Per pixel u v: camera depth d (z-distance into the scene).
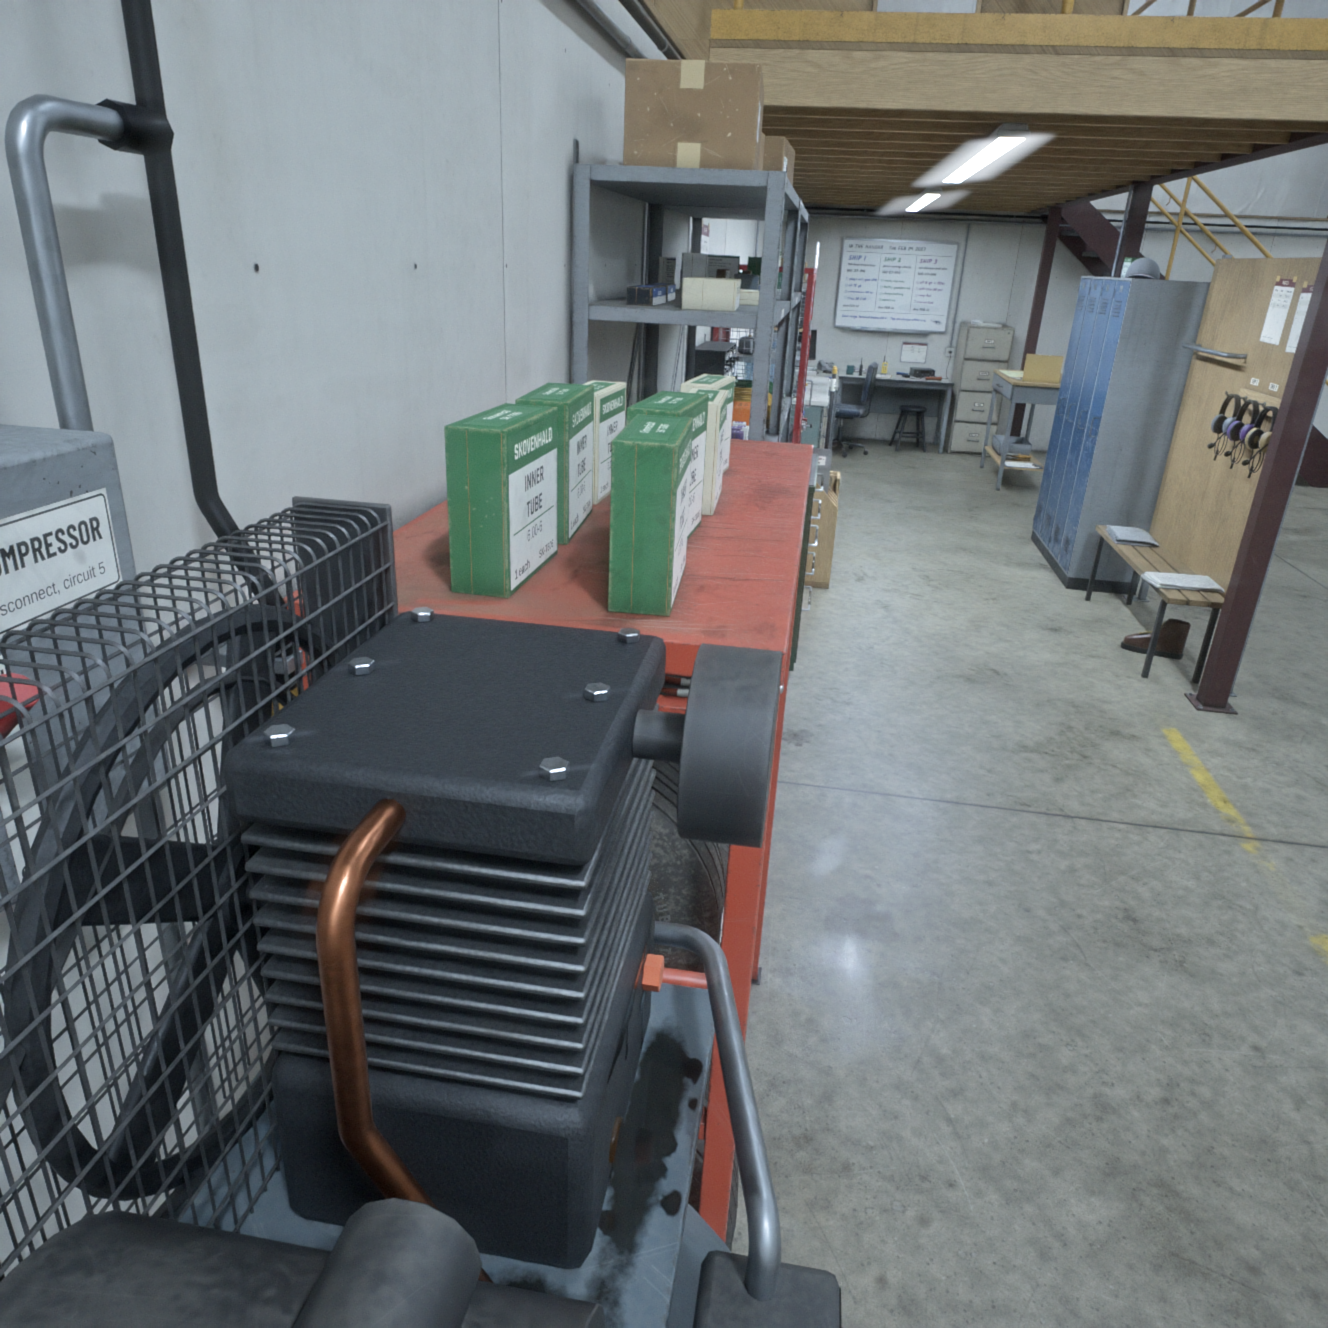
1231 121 3.847
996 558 6.678
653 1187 0.624
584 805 0.443
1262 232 9.642
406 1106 0.533
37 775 0.632
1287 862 3.322
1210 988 2.712
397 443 1.356
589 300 2.336
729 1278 0.544
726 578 1.209
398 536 1.316
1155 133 4.241
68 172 0.733
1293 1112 2.318
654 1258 0.580
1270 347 4.499
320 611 0.589
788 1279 0.545
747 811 0.491
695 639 1.012
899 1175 2.108
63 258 0.737
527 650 0.599
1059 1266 1.931
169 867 0.473
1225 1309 1.866
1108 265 9.131
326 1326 0.321
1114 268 6.565
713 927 1.254
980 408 10.116
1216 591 4.663
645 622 1.052
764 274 2.055
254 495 1.022
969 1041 2.484
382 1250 0.345
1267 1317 1.855
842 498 8.171
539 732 0.498
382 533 0.675
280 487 1.070
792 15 3.709
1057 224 8.924
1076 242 9.931
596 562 1.247
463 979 0.497
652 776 0.663
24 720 0.617
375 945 0.516
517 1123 0.525
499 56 1.589
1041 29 3.600
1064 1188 2.097
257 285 0.988
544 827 0.447
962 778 3.767
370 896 0.500
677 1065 0.719
